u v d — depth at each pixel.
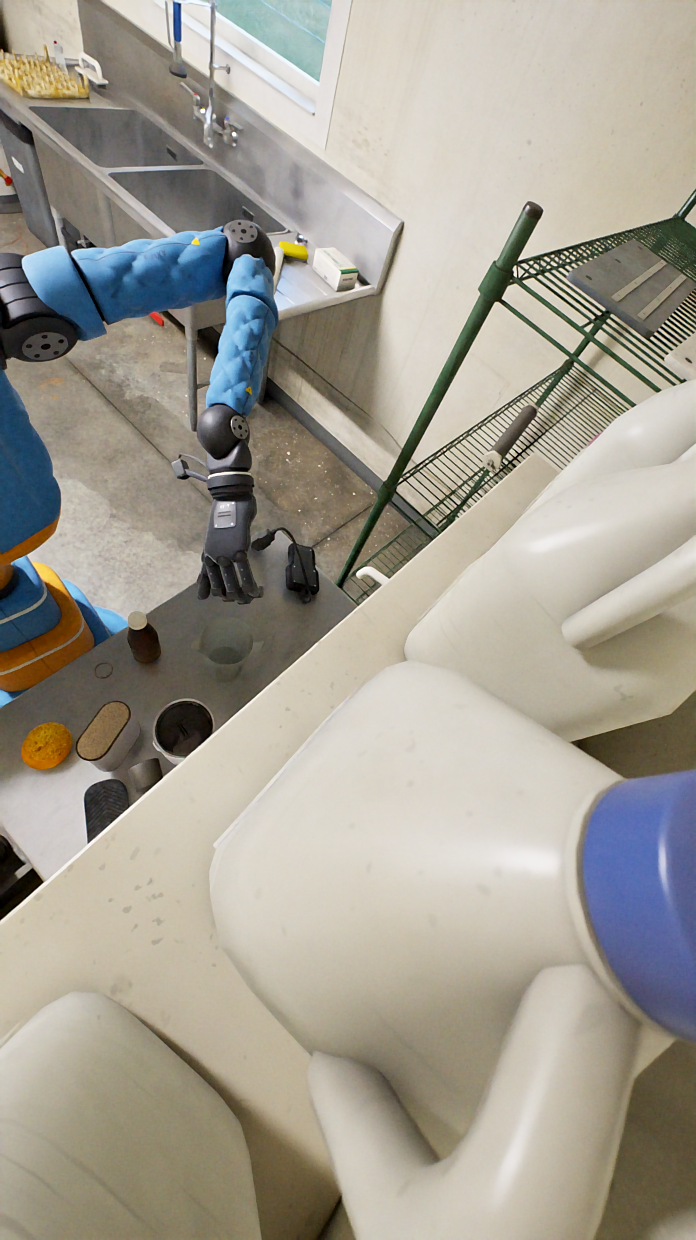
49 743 0.701
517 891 0.093
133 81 1.950
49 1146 0.125
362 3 1.314
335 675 0.378
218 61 1.696
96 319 0.592
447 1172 0.072
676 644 0.224
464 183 1.418
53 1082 0.151
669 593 0.188
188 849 0.289
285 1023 0.135
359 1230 0.079
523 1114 0.070
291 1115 0.243
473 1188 0.067
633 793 0.086
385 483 0.910
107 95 1.969
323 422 2.479
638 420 0.368
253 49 1.676
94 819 0.687
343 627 0.403
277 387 2.555
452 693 0.162
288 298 1.583
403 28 1.288
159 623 0.882
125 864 0.276
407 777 0.131
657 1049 0.087
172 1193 0.144
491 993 0.093
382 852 0.116
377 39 1.344
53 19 2.093
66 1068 0.162
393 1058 0.112
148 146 2.059
